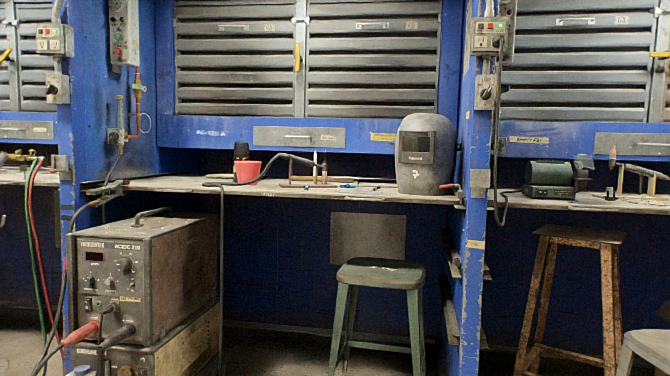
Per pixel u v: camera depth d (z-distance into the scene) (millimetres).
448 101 1999
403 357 2411
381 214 2563
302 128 2112
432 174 1661
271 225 2676
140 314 1526
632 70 1924
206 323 1919
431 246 2534
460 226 1728
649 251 2357
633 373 2319
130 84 2030
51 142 2333
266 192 1711
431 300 2561
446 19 1971
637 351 1182
